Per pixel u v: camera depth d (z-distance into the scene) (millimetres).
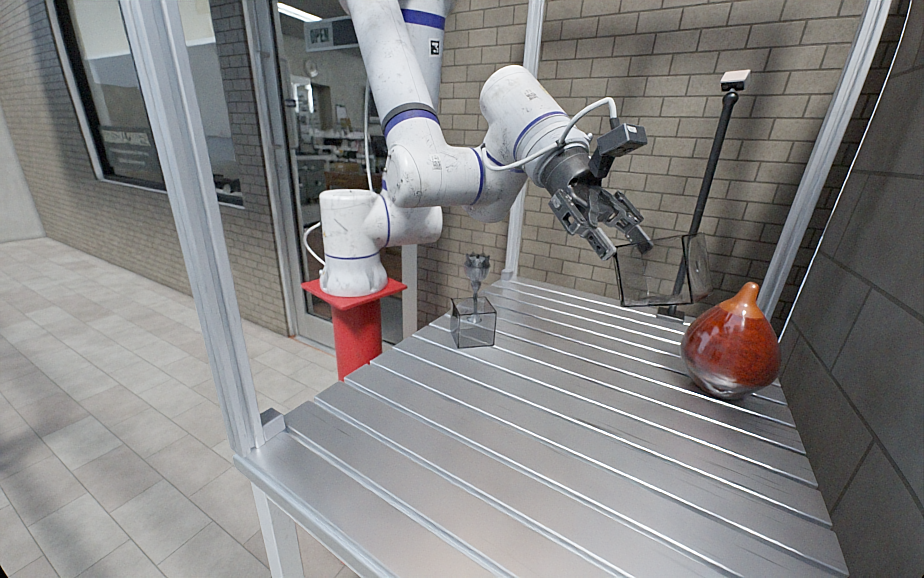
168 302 2543
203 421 1517
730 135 911
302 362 1946
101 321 2255
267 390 1720
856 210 760
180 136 323
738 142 908
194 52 4427
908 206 602
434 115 616
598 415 555
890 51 747
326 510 393
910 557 430
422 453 472
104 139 2755
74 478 1247
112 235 3017
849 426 619
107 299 2544
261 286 2153
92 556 1023
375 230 1017
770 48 832
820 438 694
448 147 597
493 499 416
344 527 377
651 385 632
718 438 521
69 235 3527
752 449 504
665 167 998
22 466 1278
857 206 759
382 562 348
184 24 2008
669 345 767
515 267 1119
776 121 863
